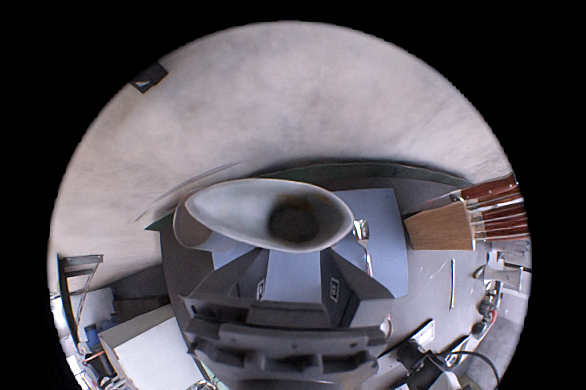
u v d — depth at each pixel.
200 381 0.197
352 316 0.060
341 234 0.080
